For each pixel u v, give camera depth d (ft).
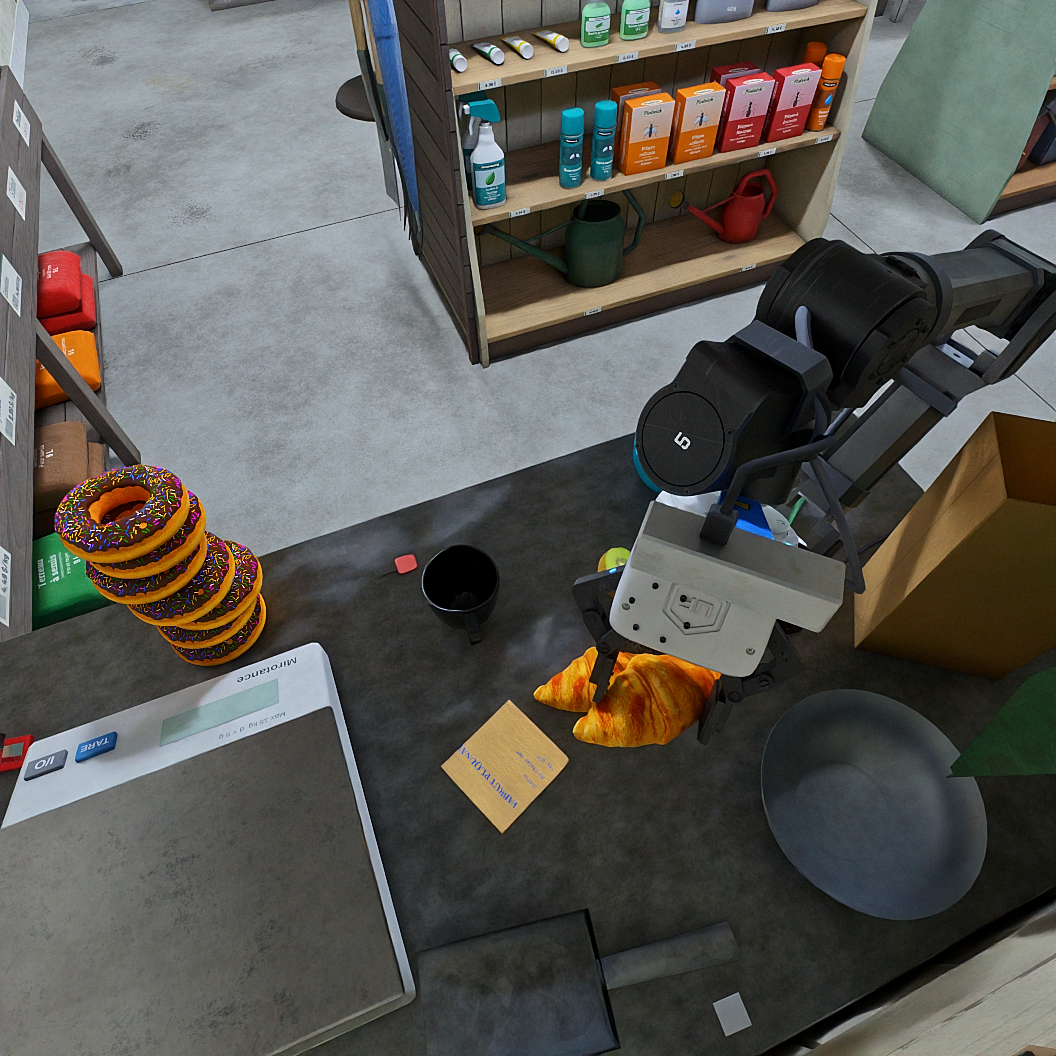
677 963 1.710
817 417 1.100
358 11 5.841
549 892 1.943
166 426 6.938
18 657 2.375
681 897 1.929
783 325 1.156
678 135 6.316
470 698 2.269
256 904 1.638
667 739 1.568
